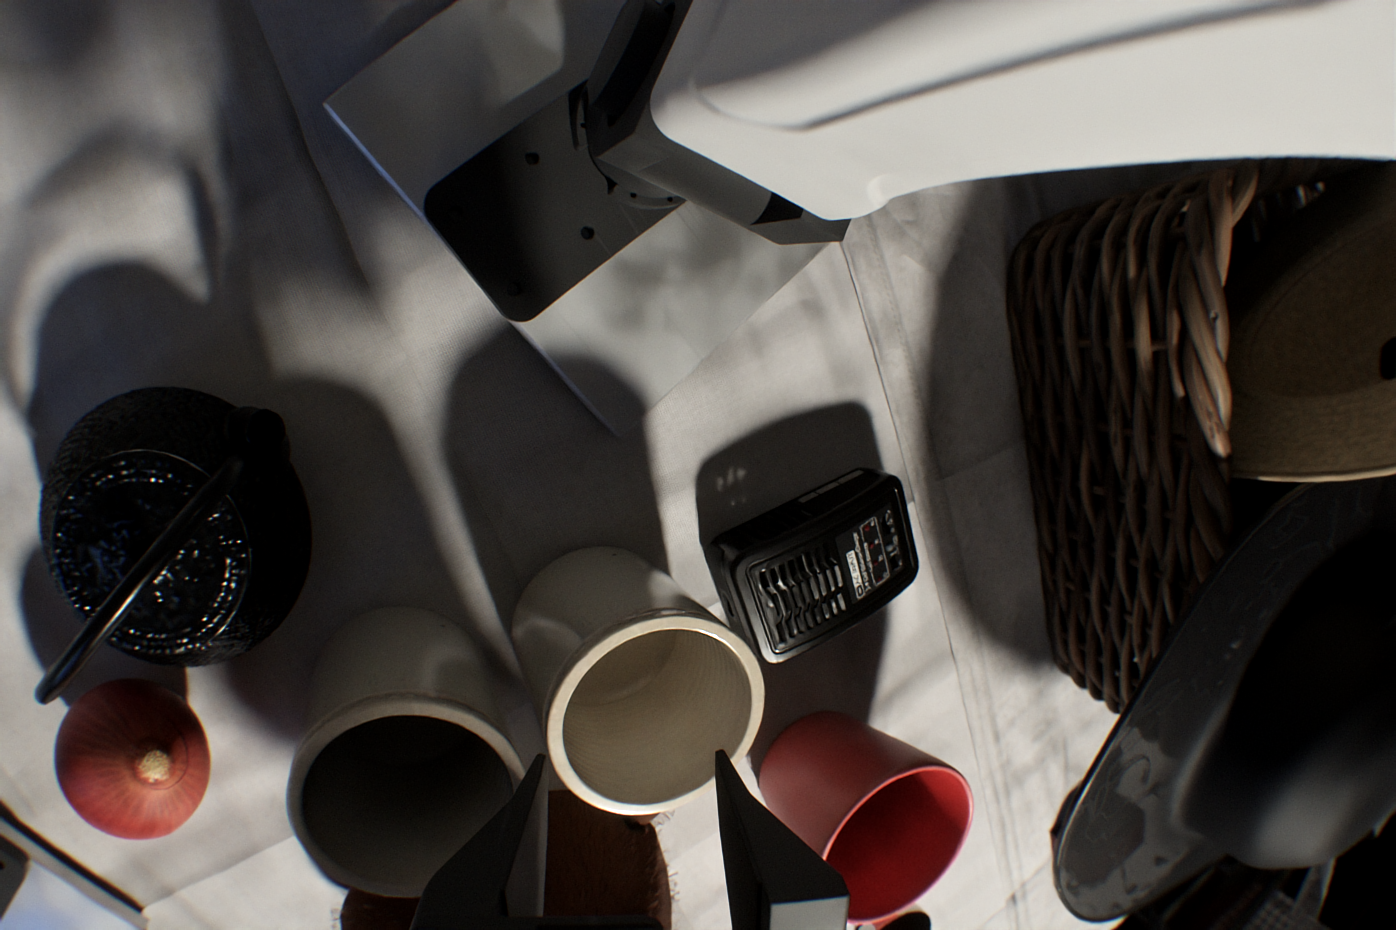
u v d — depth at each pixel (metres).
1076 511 0.445
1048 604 0.504
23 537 0.239
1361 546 0.334
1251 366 0.413
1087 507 0.427
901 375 0.413
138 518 0.212
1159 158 0.094
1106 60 0.075
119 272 0.242
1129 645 0.433
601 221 0.303
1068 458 0.433
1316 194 0.456
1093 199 0.461
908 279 0.403
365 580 0.313
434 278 0.302
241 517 0.237
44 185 0.218
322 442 0.294
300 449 0.290
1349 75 0.054
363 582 0.313
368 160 0.272
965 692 0.490
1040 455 0.463
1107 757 0.310
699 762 0.305
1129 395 0.366
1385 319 0.397
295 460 0.290
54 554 0.200
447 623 0.320
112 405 0.223
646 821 0.358
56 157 0.218
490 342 0.318
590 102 0.200
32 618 0.245
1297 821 0.299
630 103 0.187
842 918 0.163
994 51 0.087
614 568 0.322
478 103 0.280
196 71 0.238
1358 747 0.286
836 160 0.147
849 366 0.400
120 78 0.223
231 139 0.251
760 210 0.210
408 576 0.322
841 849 0.418
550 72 0.289
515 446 0.332
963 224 0.415
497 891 0.159
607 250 0.307
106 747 0.214
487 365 0.319
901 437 0.421
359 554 0.310
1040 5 0.073
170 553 0.177
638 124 0.169
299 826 0.223
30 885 0.241
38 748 0.252
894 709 0.468
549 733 0.259
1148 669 0.300
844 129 0.130
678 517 0.375
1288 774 0.300
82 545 0.204
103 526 0.207
